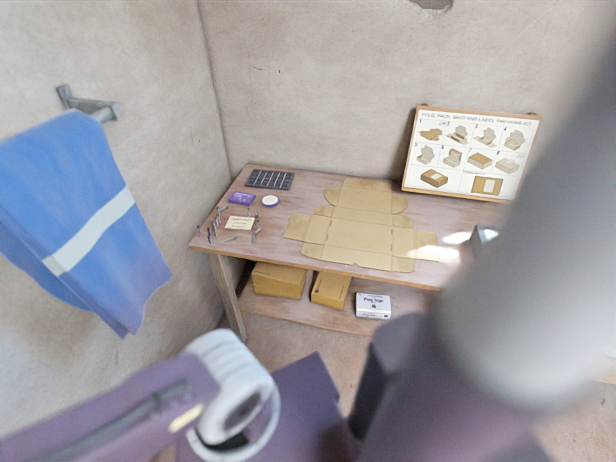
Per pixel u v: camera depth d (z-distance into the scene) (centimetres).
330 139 137.8
